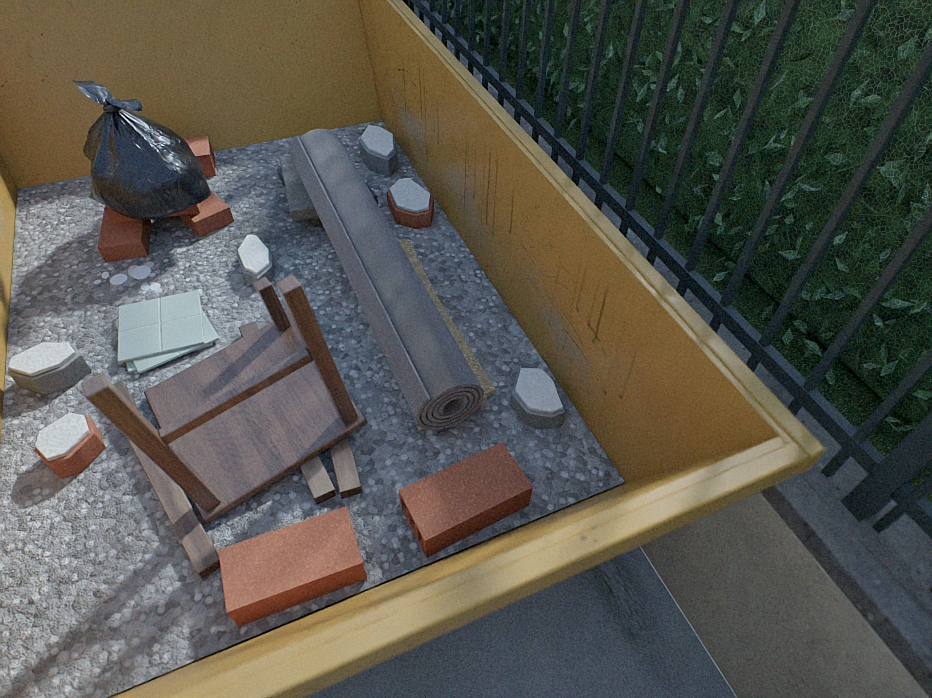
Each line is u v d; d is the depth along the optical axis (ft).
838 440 3.303
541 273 4.619
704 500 2.547
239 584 3.549
